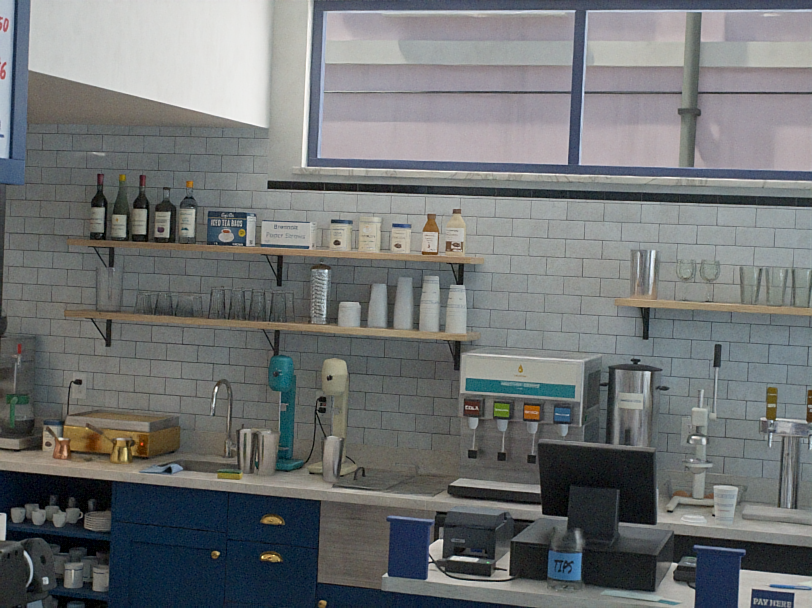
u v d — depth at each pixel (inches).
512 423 236.67
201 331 268.73
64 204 276.07
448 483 243.72
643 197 245.99
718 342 242.96
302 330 252.90
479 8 255.78
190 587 241.44
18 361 264.44
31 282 278.29
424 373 257.09
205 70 237.37
